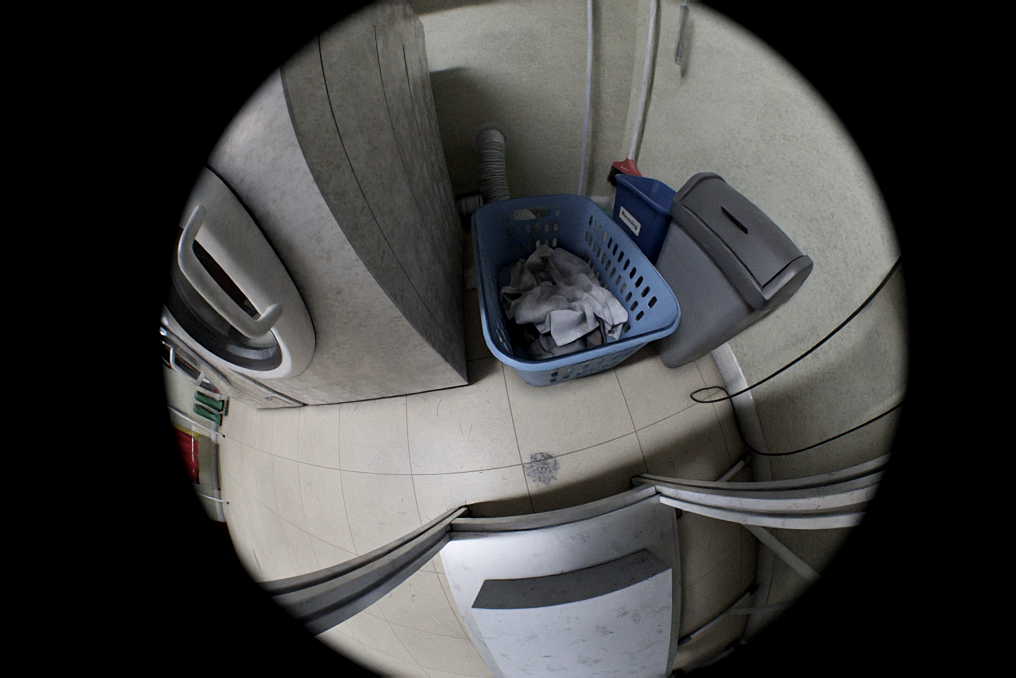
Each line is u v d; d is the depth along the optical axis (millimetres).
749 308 257
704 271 340
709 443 444
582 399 536
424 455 454
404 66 116
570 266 642
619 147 723
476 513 386
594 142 700
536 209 992
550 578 204
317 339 230
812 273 182
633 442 472
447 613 190
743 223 220
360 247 158
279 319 123
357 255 157
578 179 878
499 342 382
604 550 238
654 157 573
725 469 393
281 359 180
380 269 200
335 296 184
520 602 140
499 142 534
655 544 230
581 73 382
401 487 401
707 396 518
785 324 294
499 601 141
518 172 800
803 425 214
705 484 201
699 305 381
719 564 212
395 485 401
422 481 417
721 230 273
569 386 554
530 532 265
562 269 639
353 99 66
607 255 581
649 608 99
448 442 476
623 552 231
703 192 290
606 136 670
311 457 386
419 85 214
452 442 477
